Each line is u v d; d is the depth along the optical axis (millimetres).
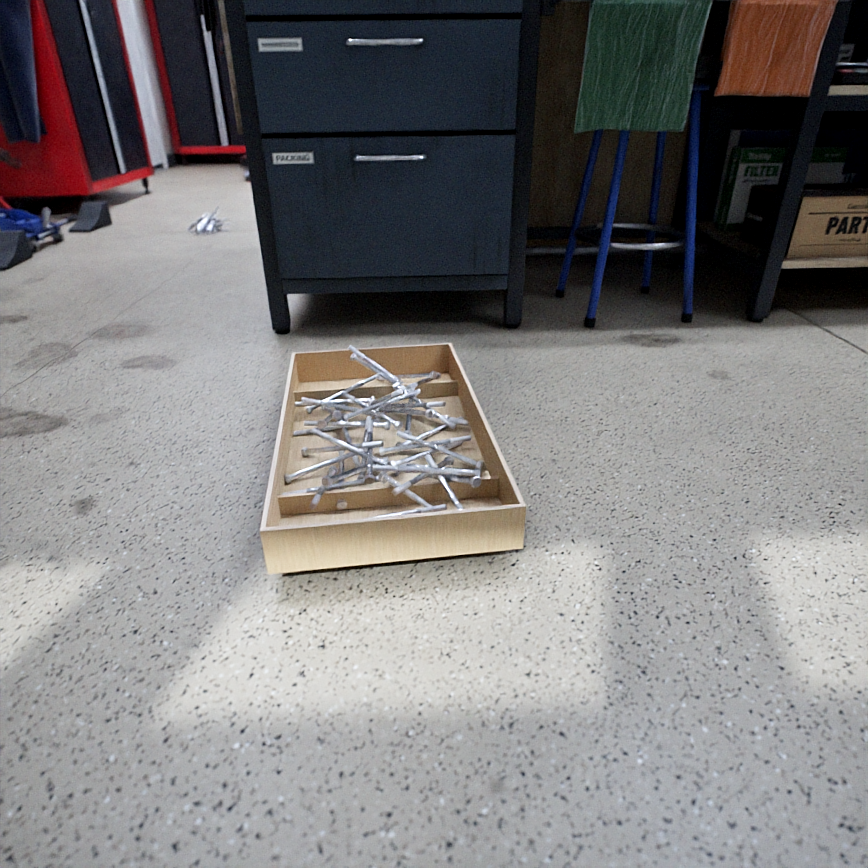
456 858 451
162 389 1188
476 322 1518
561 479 895
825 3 1082
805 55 1125
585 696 571
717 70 1266
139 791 497
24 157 2853
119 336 1459
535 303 1651
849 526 790
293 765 515
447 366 1160
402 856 452
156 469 931
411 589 698
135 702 571
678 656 611
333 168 1254
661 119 1167
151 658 616
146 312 1621
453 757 520
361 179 1267
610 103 1147
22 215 2375
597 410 1089
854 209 1396
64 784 502
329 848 458
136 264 2099
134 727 548
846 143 1713
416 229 1322
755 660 605
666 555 745
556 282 1834
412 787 498
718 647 620
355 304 1661
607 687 580
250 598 689
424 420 995
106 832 469
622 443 985
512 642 629
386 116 1210
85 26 2961
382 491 776
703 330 1450
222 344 1403
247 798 491
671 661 605
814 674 589
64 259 2180
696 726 543
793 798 486
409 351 1134
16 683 590
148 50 4762
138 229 2670
